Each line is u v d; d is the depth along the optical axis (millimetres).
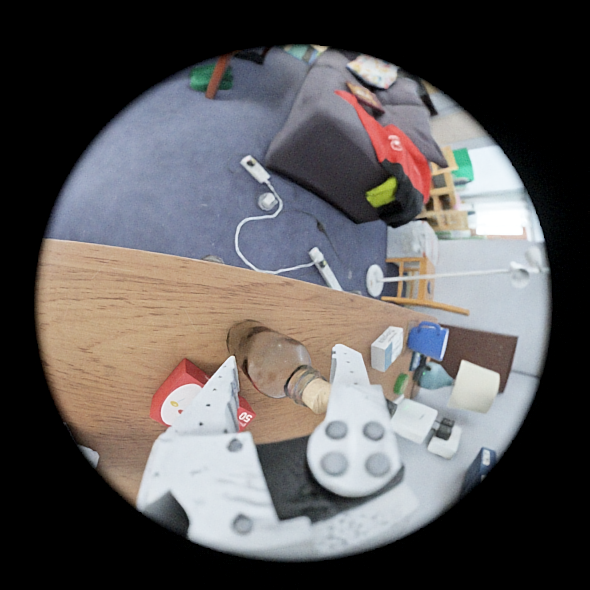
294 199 958
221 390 65
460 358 776
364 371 76
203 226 703
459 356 784
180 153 557
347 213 1164
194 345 128
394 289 1805
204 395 61
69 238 334
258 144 770
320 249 1110
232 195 754
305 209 1011
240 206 787
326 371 220
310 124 483
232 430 57
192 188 637
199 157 616
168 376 115
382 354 261
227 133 657
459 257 1460
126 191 460
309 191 1013
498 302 1065
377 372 312
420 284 1307
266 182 831
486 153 930
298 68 766
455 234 2265
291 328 181
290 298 176
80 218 351
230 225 776
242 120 679
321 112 419
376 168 646
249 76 592
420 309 1862
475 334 717
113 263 84
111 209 438
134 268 95
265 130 772
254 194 817
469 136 993
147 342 105
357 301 241
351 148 568
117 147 361
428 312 1770
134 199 493
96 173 341
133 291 96
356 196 926
